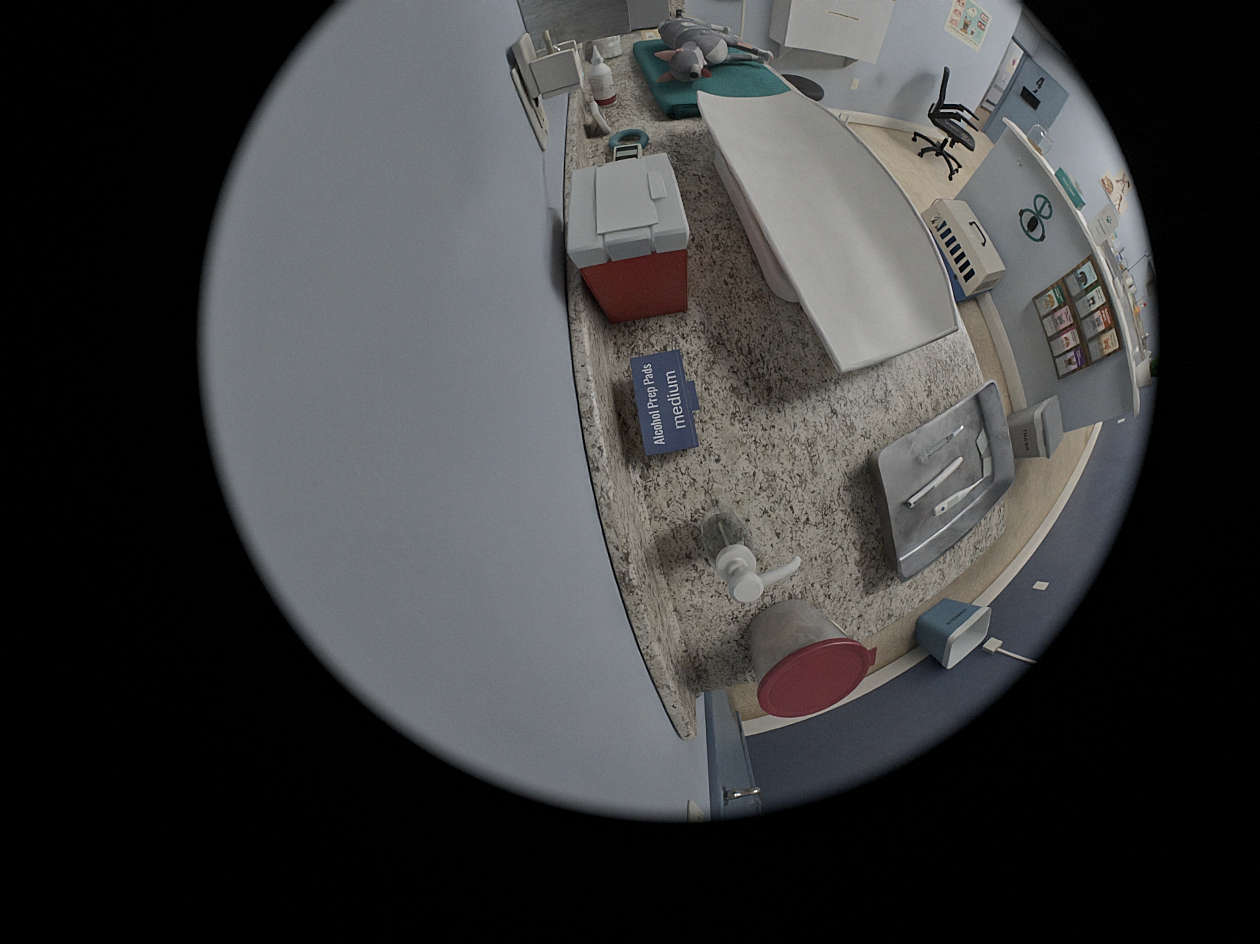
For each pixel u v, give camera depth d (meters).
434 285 0.105
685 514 0.324
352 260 0.057
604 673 0.117
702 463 0.344
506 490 0.125
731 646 0.253
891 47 1.211
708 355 0.389
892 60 1.332
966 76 1.198
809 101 0.451
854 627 0.244
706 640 0.259
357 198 0.055
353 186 0.052
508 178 0.196
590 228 0.255
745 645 0.253
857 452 0.337
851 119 1.999
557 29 0.230
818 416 0.357
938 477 0.300
